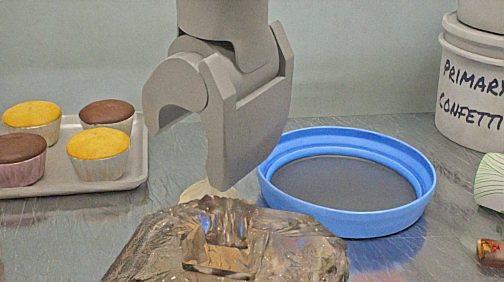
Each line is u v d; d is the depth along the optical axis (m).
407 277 0.447
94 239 0.486
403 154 0.600
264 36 0.380
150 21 0.752
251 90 0.395
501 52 0.594
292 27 0.784
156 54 0.774
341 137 0.636
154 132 0.457
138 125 0.700
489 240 0.474
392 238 0.495
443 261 0.466
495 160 0.521
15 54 0.747
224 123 0.376
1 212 0.522
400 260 0.467
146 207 0.534
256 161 0.445
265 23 0.377
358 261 0.464
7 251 0.469
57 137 0.651
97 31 0.749
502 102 0.615
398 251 0.478
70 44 0.751
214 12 0.350
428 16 0.805
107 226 0.504
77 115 0.693
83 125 0.635
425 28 0.812
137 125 0.701
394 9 0.793
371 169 0.604
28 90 0.771
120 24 0.749
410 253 0.476
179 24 0.376
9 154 0.536
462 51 0.626
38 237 0.487
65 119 0.691
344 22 0.791
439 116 0.700
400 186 0.573
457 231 0.506
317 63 0.813
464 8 0.637
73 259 0.460
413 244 0.487
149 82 0.412
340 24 0.792
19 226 0.502
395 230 0.496
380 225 0.482
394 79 0.842
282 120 0.440
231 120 0.381
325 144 0.637
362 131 0.625
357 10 0.786
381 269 0.455
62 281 0.435
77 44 0.752
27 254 0.465
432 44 0.825
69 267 0.451
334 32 0.796
